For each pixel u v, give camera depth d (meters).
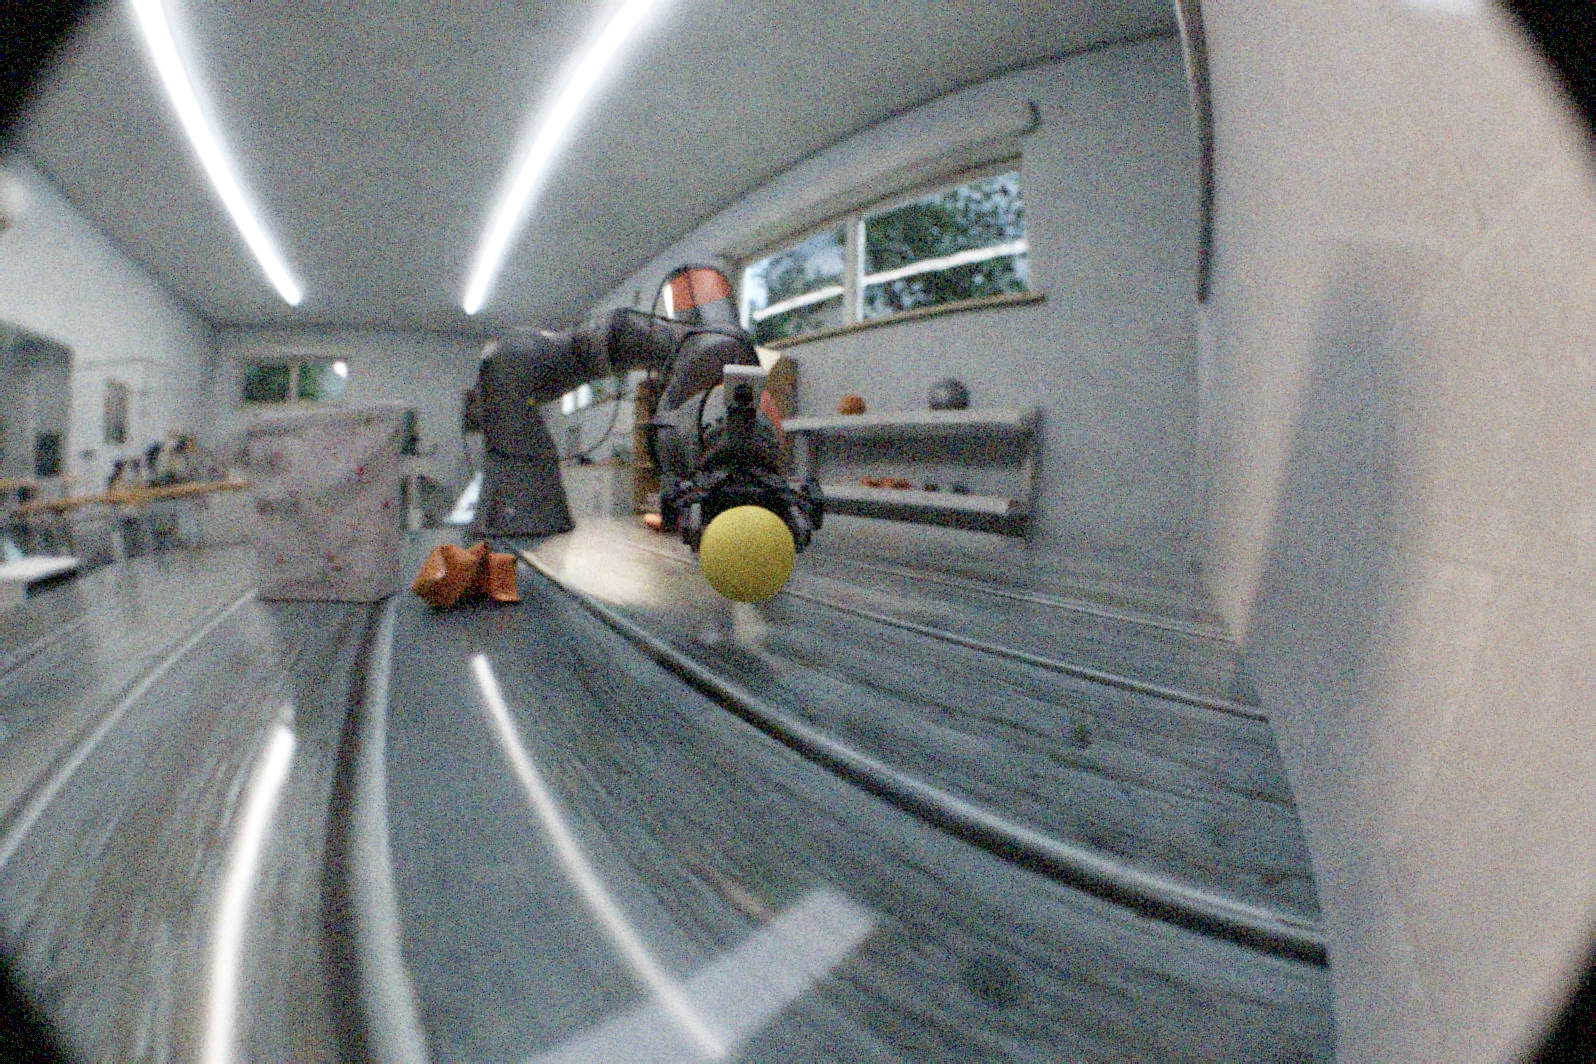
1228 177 0.268
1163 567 0.738
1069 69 1.229
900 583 0.550
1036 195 1.541
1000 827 0.143
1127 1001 0.064
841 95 1.815
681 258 3.585
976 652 0.325
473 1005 0.061
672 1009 0.074
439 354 5.369
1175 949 0.074
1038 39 1.167
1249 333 0.318
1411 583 0.068
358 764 0.133
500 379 0.737
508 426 0.774
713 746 0.198
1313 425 0.165
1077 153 1.355
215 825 0.067
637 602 0.420
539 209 2.822
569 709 0.216
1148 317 1.338
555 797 0.148
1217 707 0.210
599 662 0.279
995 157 1.733
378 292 3.582
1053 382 1.666
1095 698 0.241
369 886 0.082
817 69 1.618
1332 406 0.136
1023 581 0.582
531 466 0.817
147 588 0.228
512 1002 0.065
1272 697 0.187
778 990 0.082
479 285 3.956
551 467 0.862
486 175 2.214
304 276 2.665
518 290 4.405
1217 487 0.583
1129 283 1.361
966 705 0.242
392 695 0.193
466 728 0.181
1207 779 0.147
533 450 0.816
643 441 3.481
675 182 2.710
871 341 2.297
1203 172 0.352
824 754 0.196
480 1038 0.053
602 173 2.488
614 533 0.884
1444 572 0.051
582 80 1.510
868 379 2.340
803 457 2.608
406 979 0.059
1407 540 0.072
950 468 2.061
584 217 3.068
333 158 1.434
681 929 0.099
